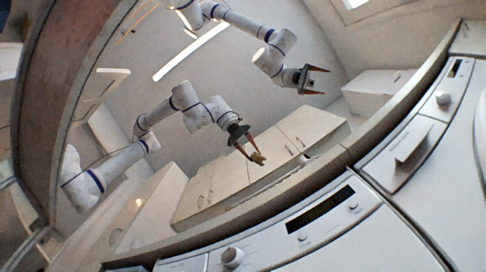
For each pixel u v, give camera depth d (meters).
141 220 0.940
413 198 0.153
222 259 0.279
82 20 0.233
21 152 0.331
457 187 0.089
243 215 0.366
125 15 0.241
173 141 2.046
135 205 1.103
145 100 1.905
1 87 0.222
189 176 2.179
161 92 1.882
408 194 0.166
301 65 1.796
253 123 1.983
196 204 1.196
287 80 0.735
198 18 0.759
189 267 0.322
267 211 0.363
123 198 1.446
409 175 0.184
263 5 1.609
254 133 2.016
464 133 0.113
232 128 0.780
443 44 0.238
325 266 0.178
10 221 0.244
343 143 0.344
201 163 2.124
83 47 0.219
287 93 1.886
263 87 1.871
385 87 0.889
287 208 0.361
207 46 1.746
